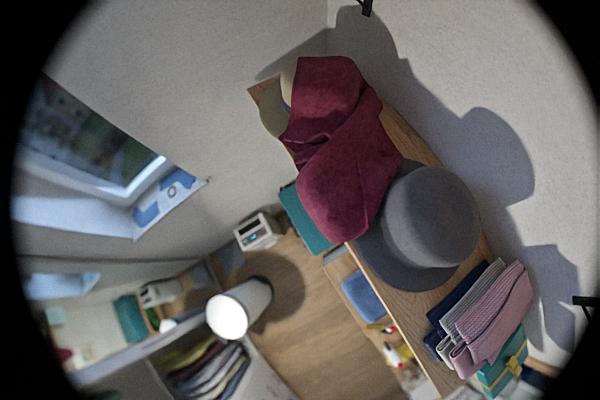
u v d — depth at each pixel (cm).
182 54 22.9
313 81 25.0
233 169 74.2
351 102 27.3
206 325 141.1
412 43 20.3
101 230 42.6
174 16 14.7
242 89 41.9
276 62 39.2
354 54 34.8
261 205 133.7
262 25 26.9
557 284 9.4
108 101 18.1
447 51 16.0
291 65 27.5
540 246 13.5
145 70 19.9
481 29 8.9
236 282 163.4
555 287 9.8
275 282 162.6
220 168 67.8
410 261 23.9
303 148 32.7
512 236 19.8
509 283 15.9
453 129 24.8
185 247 114.0
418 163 31.3
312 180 30.0
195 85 31.9
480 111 17.5
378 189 27.2
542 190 11.8
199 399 55.0
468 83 16.6
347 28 29.5
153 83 23.7
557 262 9.9
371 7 20.1
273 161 88.4
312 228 112.8
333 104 27.5
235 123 52.1
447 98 22.1
